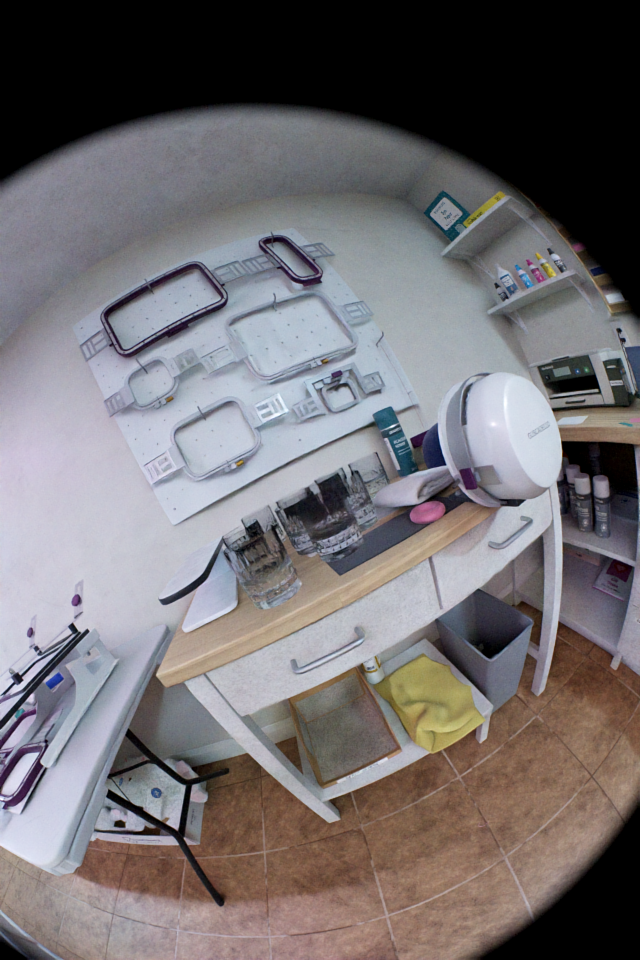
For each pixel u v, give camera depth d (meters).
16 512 0.751
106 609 0.854
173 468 0.686
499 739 0.501
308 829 0.595
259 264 0.505
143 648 0.696
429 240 0.447
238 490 0.765
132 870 0.546
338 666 0.406
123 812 0.794
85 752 0.345
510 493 0.225
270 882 0.442
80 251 0.393
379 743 0.611
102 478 0.740
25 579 0.818
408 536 0.365
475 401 0.209
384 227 0.453
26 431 0.677
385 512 0.507
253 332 0.614
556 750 0.311
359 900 0.291
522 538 0.358
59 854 0.144
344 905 0.292
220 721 0.430
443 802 0.455
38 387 0.636
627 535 0.261
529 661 0.629
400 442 0.633
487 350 0.612
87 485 0.743
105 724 0.410
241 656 0.370
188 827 0.679
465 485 0.257
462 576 0.372
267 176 0.284
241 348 0.598
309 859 0.487
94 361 0.612
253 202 0.431
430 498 0.443
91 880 0.469
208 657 0.369
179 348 0.621
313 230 0.491
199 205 0.398
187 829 0.668
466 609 0.780
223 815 0.761
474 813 0.359
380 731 0.646
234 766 0.990
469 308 0.558
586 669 0.396
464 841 0.302
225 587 0.565
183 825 0.566
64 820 0.199
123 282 0.547
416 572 0.368
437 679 0.675
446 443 0.273
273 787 0.816
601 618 0.401
